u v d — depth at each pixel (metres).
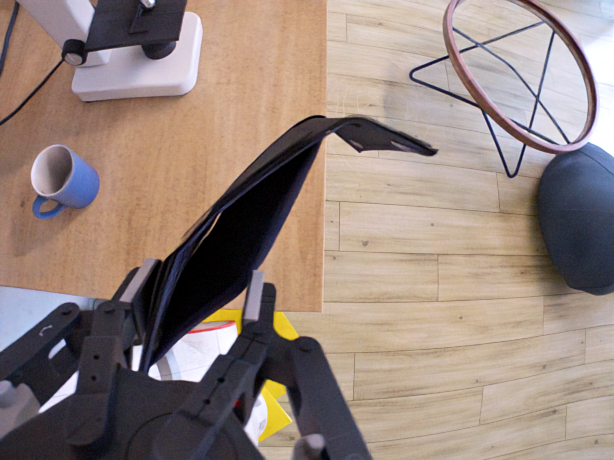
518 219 1.424
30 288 0.452
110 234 0.487
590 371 1.362
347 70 1.427
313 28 0.591
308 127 0.176
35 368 0.092
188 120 0.532
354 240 1.308
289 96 0.561
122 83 0.482
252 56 0.565
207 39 0.561
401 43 1.495
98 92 0.483
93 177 0.469
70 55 0.404
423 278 1.320
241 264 0.180
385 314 1.278
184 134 0.527
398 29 1.509
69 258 0.471
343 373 1.223
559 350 1.355
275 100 0.556
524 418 1.279
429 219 1.362
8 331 0.604
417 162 1.396
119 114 0.518
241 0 0.584
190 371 0.415
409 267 1.319
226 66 0.556
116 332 0.111
